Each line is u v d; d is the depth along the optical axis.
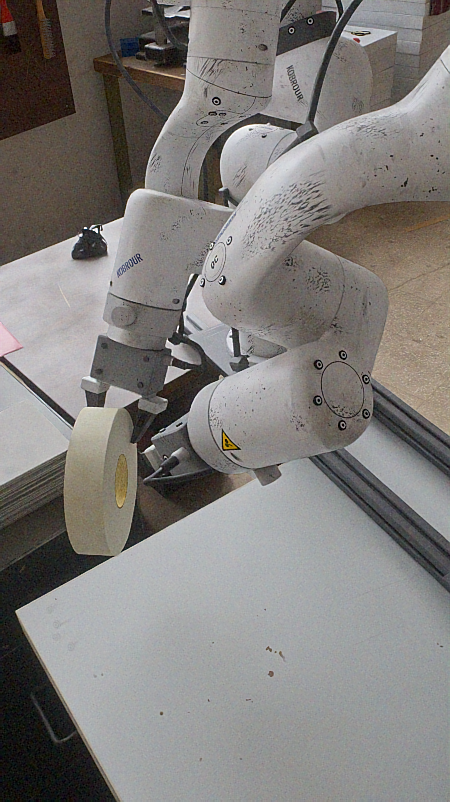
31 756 1.031
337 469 0.870
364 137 0.422
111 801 1.263
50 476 0.871
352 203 0.418
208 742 0.655
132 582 0.795
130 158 2.983
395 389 2.218
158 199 0.664
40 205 2.743
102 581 0.798
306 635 0.733
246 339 1.019
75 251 1.370
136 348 0.711
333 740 0.650
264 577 0.791
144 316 0.688
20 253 2.762
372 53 2.813
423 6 2.847
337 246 2.936
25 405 0.937
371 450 0.934
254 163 0.848
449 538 0.819
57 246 1.418
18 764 1.018
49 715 1.013
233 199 0.887
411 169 0.411
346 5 3.034
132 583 0.794
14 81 2.428
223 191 0.886
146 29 2.784
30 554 0.836
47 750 1.051
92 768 1.164
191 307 1.221
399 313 2.538
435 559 0.760
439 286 2.662
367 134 0.423
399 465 0.911
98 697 0.693
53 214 2.805
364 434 0.958
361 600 0.762
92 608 0.771
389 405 0.953
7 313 1.237
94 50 2.648
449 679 0.689
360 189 0.415
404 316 2.522
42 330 1.190
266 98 0.685
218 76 0.659
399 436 0.946
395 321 2.501
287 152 0.459
